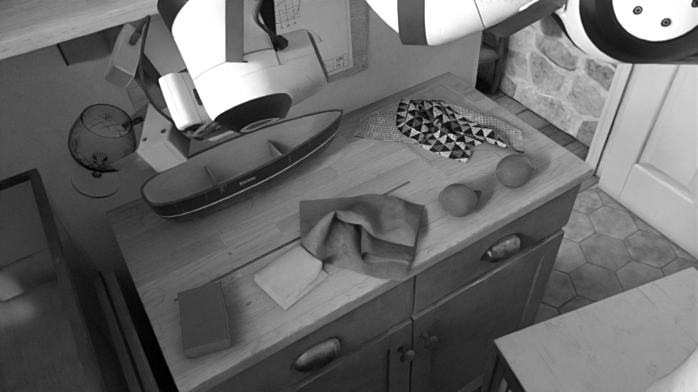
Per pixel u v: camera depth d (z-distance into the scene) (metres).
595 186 2.243
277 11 1.001
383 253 0.930
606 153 2.190
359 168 1.118
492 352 0.864
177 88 0.614
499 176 1.030
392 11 0.492
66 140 0.944
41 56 0.843
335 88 1.199
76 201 1.024
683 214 1.917
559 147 1.128
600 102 2.272
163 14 0.558
